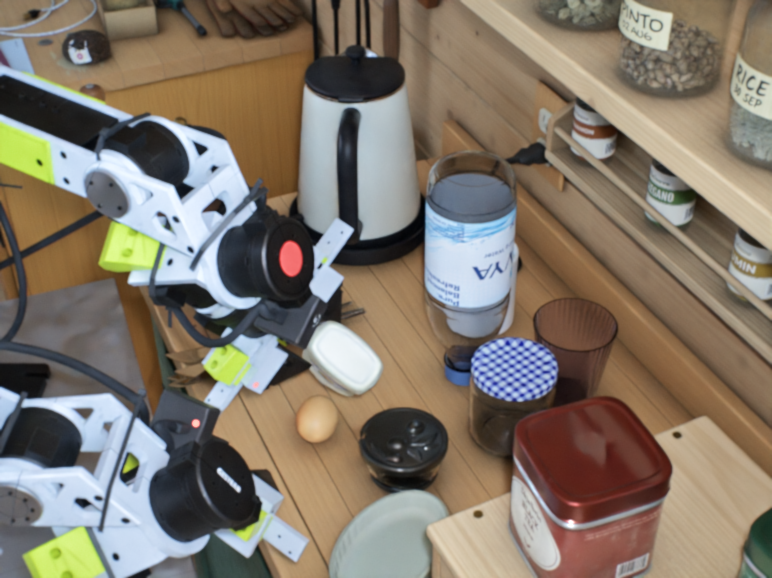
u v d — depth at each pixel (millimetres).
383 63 1321
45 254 1997
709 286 1007
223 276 842
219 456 786
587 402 770
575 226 1328
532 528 758
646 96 800
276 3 1988
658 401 1185
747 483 842
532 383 1070
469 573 780
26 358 1293
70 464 778
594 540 726
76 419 796
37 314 1357
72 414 794
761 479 845
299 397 1196
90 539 783
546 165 1329
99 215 972
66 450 775
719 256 1042
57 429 777
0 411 791
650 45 776
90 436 810
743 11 911
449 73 1536
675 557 788
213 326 930
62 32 1970
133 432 795
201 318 930
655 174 1042
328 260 978
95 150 823
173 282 856
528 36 893
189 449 765
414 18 1593
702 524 811
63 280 2044
